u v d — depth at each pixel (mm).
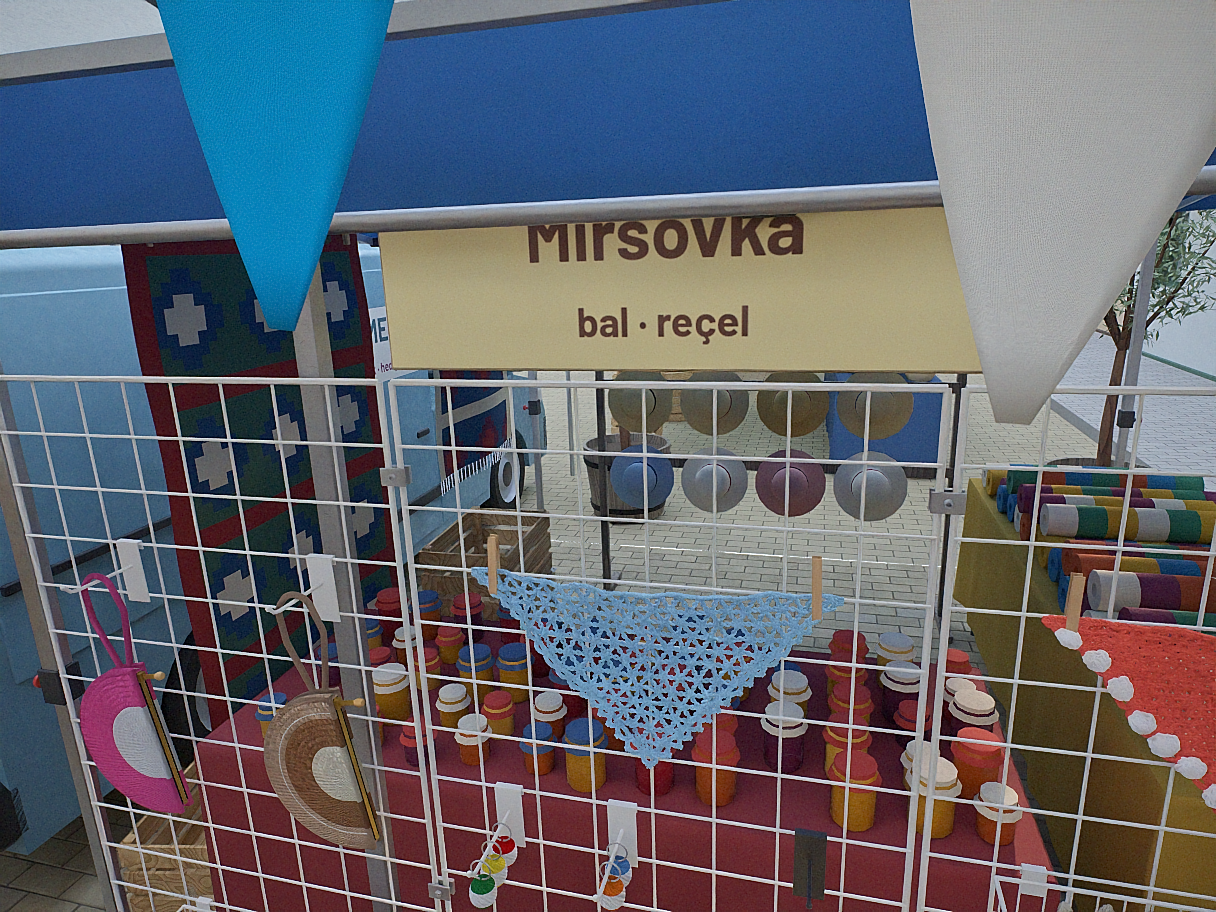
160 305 1818
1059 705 2173
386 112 1100
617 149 1029
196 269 1910
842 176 963
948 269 1011
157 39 916
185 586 1928
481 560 2759
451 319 1213
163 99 1181
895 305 1040
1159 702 752
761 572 4480
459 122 1076
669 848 1528
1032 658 2447
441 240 1183
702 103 982
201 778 1147
